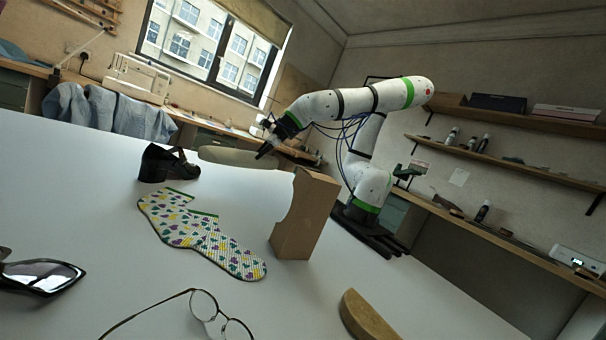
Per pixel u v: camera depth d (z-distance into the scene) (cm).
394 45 270.4
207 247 45.2
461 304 67.1
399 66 260.7
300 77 306.6
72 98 98.8
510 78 183.6
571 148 152.5
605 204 138.2
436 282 75.3
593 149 145.5
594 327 106.5
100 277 31.1
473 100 180.1
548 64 168.5
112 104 108.9
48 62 171.2
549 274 148.5
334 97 71.8
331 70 336.6
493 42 196.9
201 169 89.6
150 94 182.6
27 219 35.3
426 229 207.2
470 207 187.4
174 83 224.6
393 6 225.2
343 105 72.8
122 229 41.4
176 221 48.9
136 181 60.1
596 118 137.1
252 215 68.4
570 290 141.0
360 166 99.5
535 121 153.8
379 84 79.2
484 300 169.4
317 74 324.2
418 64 244.1
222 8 226.0
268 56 288.2
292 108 82.7
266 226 65.1
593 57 152.8
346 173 106.9
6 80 127.3
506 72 186.2
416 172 193.0
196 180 76.9
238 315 34.0
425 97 83.9
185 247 43.4
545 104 151.1
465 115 196.0
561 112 145.1
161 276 35.1
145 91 176.3
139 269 34.7
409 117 240.5
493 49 195.9
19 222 34.2
